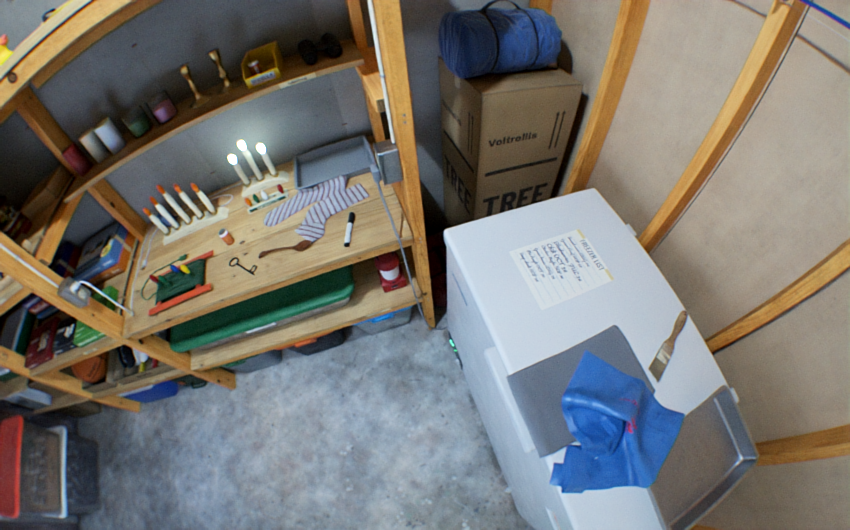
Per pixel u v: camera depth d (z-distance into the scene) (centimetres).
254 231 100.3
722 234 63.0
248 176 118.1
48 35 18.0
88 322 68.4
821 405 35.4
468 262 81.9
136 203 101.6
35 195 62.4
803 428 40.0
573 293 74.7
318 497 121.2
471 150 105.5
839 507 23.5
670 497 45.7
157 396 141.6
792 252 42.6
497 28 72.5
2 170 52.1
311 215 101.0
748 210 52.8
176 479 121.8
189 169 102.9
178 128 68.2
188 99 80.0
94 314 70.9
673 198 69.8
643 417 53.6
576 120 109.0
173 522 108.0
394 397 146.2
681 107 62.1
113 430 134.1
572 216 88.0
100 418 137.7
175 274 89.1
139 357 107.7
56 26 17.8
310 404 146.0
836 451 26.0
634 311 70.4
